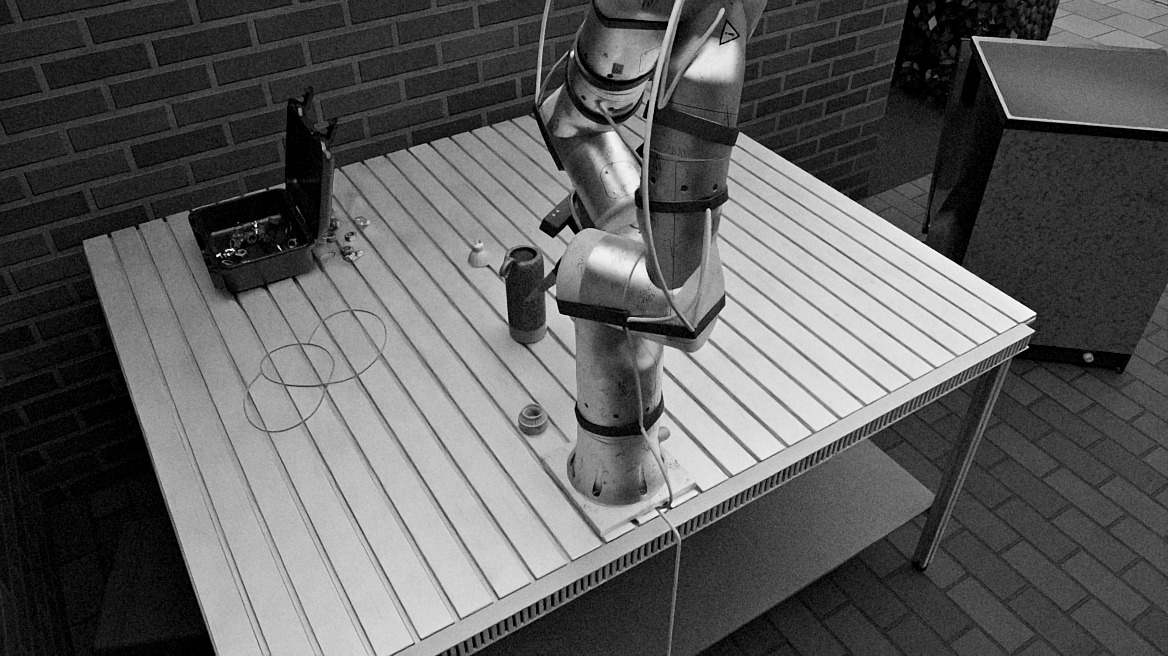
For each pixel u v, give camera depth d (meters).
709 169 1.026
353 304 1.768
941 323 1.717
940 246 2.966
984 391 1.881
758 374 1.605
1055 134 2.382
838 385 1.595
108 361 2.278
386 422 1.520
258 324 1.720
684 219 1.052
